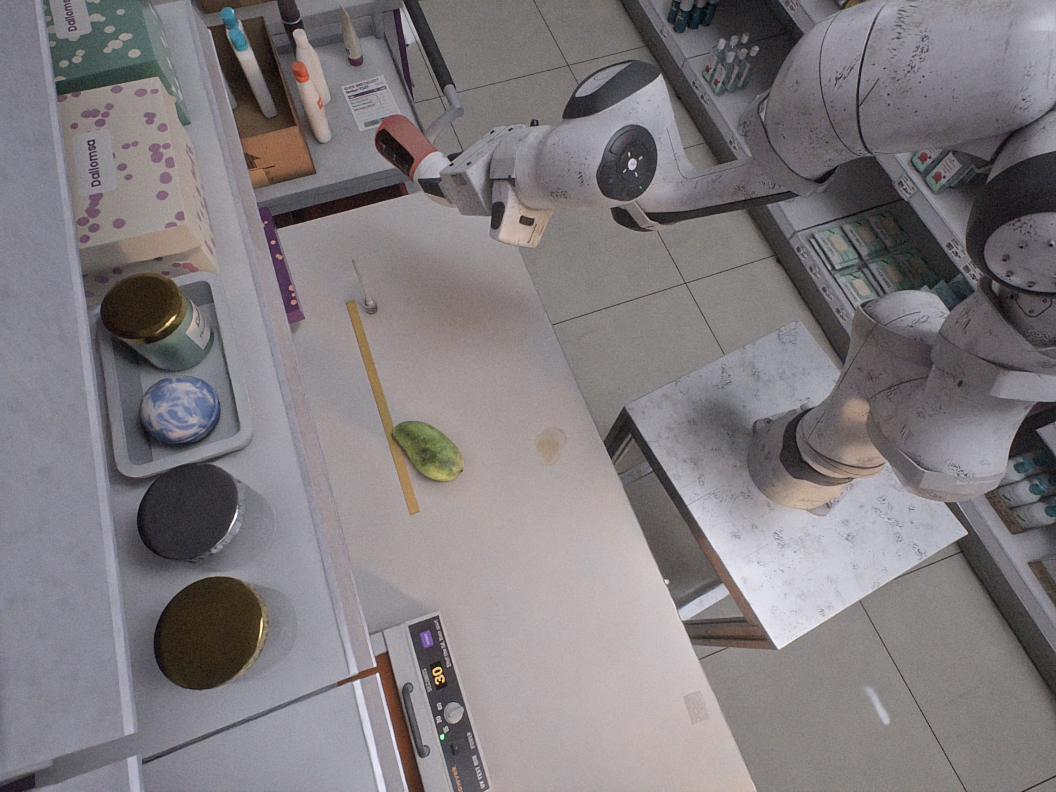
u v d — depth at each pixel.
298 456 0.546
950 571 1.880
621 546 0.990
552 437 1.057
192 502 0.443
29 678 0.152
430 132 1.250
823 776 1.664
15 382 0.183
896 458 0.669
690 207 0.645
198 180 0.644
